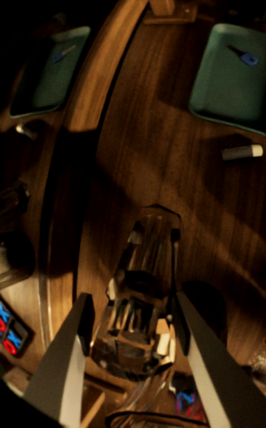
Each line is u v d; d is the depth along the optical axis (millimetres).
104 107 316
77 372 57
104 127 286
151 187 275
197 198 266
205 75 257
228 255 260
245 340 254
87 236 288
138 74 279
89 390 261
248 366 250
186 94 269
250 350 252
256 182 255
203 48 265
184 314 88
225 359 60
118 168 281
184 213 268
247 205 257
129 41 314
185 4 253
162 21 265
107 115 285
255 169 255
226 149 248
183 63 269
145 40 279
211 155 264
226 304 259
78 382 54
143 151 277
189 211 267
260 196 254
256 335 251
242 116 254
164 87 273
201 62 244
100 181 285
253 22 244
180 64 270
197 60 266
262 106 249
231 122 239
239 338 255
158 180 273
